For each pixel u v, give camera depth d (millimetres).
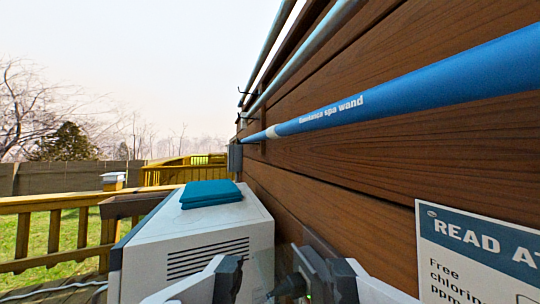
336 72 243
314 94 299
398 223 156
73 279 1196
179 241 283
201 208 417
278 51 434
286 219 409
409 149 148
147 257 265
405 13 154
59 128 9512
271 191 528
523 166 93
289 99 406
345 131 224
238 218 358
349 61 219
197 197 423
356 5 133
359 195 202
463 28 117
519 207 93
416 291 141
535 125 89
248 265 325
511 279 94
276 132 277
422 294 135
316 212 285
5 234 2302
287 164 409
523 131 93
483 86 63
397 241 156
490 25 105
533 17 90
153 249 268
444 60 73
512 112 96
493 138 103
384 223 169
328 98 260
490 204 103
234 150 1172
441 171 126
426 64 137
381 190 173
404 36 154
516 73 55
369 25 193
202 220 348
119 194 1282
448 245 120
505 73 56
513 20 97
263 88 616
